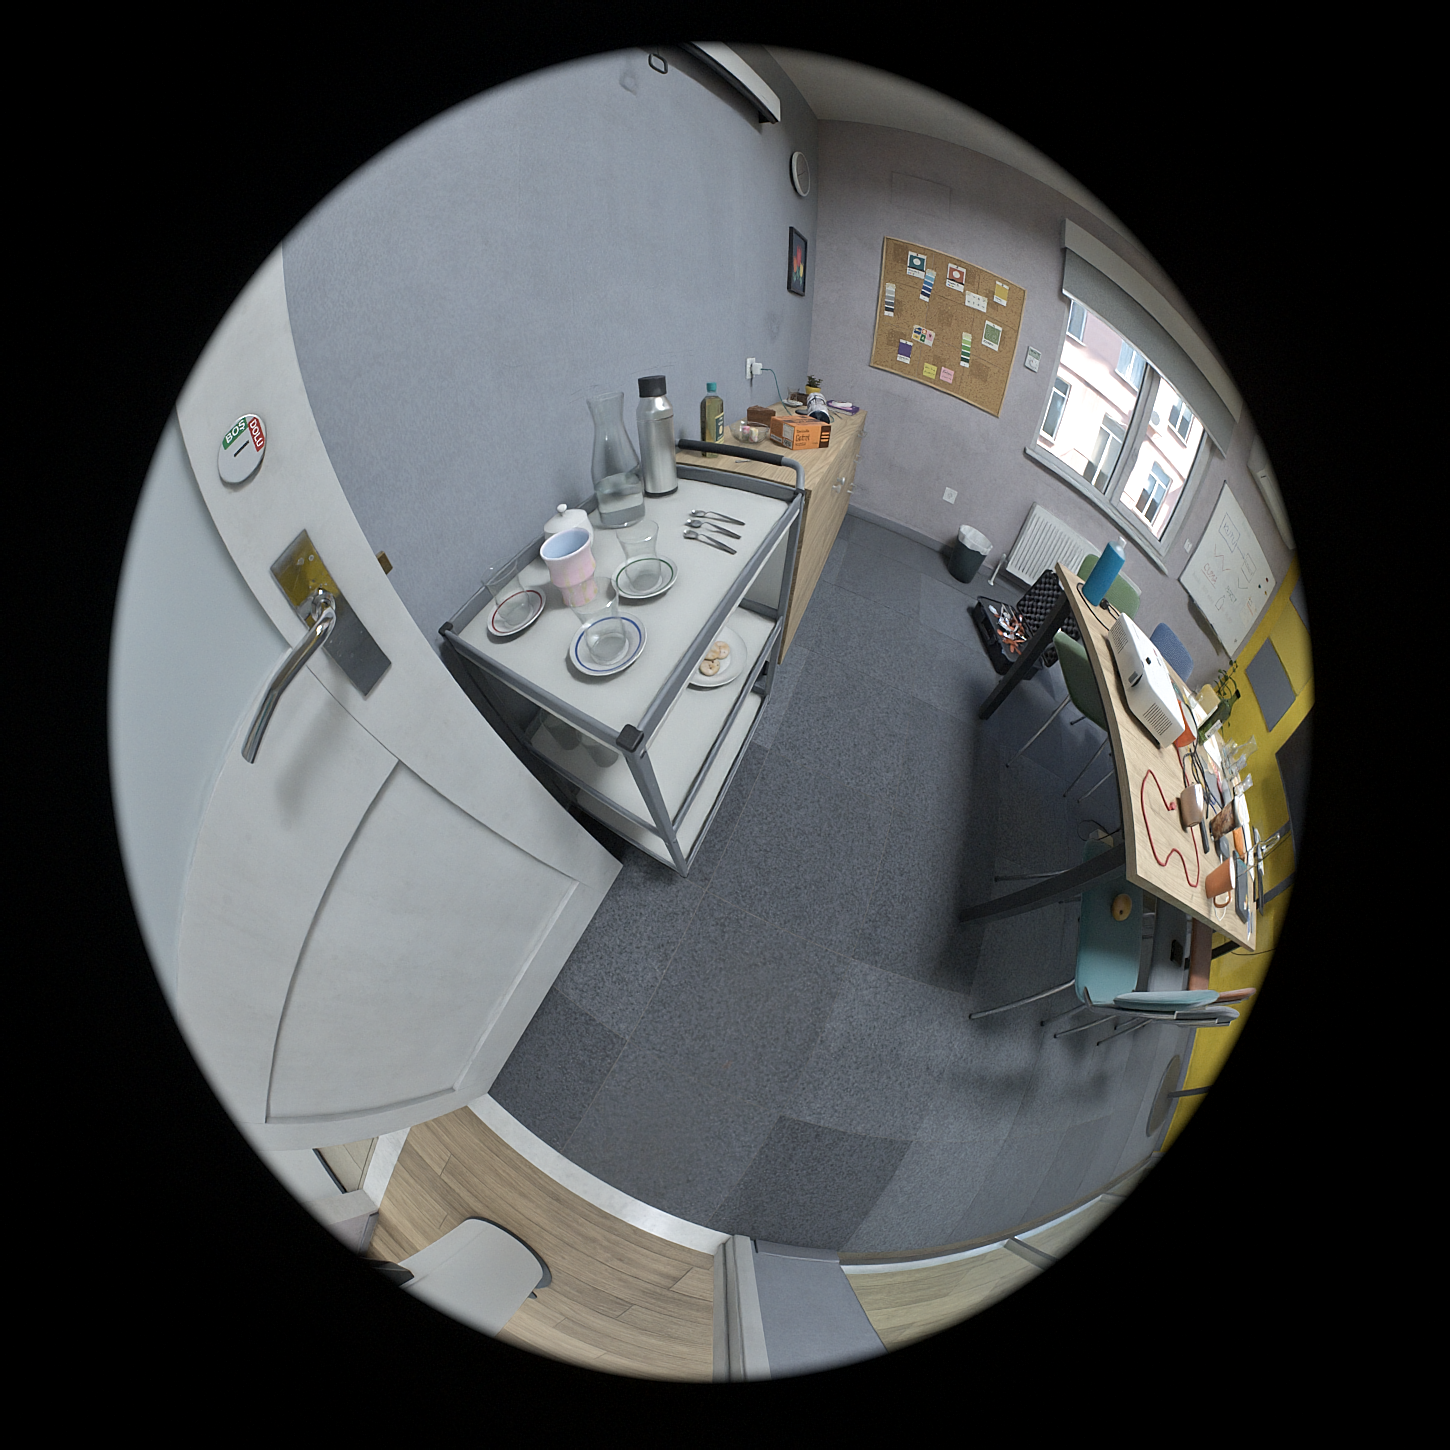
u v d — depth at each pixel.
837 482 1.131
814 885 0.989
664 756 0.729
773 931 0.922
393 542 0.333
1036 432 1.060
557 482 0.581
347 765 0.211
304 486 0.098
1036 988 0.670
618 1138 0.564
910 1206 0.308
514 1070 0.648
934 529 1.915
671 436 0.591
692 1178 0.492
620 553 0.570
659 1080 0.683
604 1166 0.497
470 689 0.577
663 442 0.588
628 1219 0.374
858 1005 0.781
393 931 0.297
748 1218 0.389
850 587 1.723
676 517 0.633
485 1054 0.545
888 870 0.995
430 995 0.373
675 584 0.518
